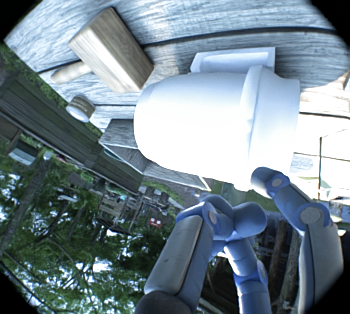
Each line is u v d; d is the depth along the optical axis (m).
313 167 0.402
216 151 0.186
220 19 0.199
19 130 2.169
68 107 0.501
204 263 0.068
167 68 0.302
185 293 0.054
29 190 8.612
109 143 0.511
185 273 0.059
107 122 0.608
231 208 0.115
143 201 7.903
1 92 2.022
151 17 0.226
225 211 0.108
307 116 0.279
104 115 0.565
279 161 0.164
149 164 0.730
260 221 0.103
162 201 6.407
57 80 0.410
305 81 0.226
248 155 0.163
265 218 0.105
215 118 0.178
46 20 0.278
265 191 0.118
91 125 2.914
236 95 0.174
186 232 0.077
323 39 0.168
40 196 22.554
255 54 0.211
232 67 0.241
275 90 0.162
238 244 0.111
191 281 0.058
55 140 2.613
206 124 0.182
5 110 1.956
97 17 0.213
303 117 0.284
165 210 8.406
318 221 0.073
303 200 0.088
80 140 2.993
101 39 0.219
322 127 0.285
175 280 0.056
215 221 0.091
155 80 0.339
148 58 0.295
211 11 0.194
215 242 0.112
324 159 0.358
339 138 0.288
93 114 0.589
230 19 0.195
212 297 3.539
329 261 0.058
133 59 0.264
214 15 0.198
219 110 0.177
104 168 3.547
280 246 3.928
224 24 0.203
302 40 0.182
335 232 0.068
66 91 0.506
